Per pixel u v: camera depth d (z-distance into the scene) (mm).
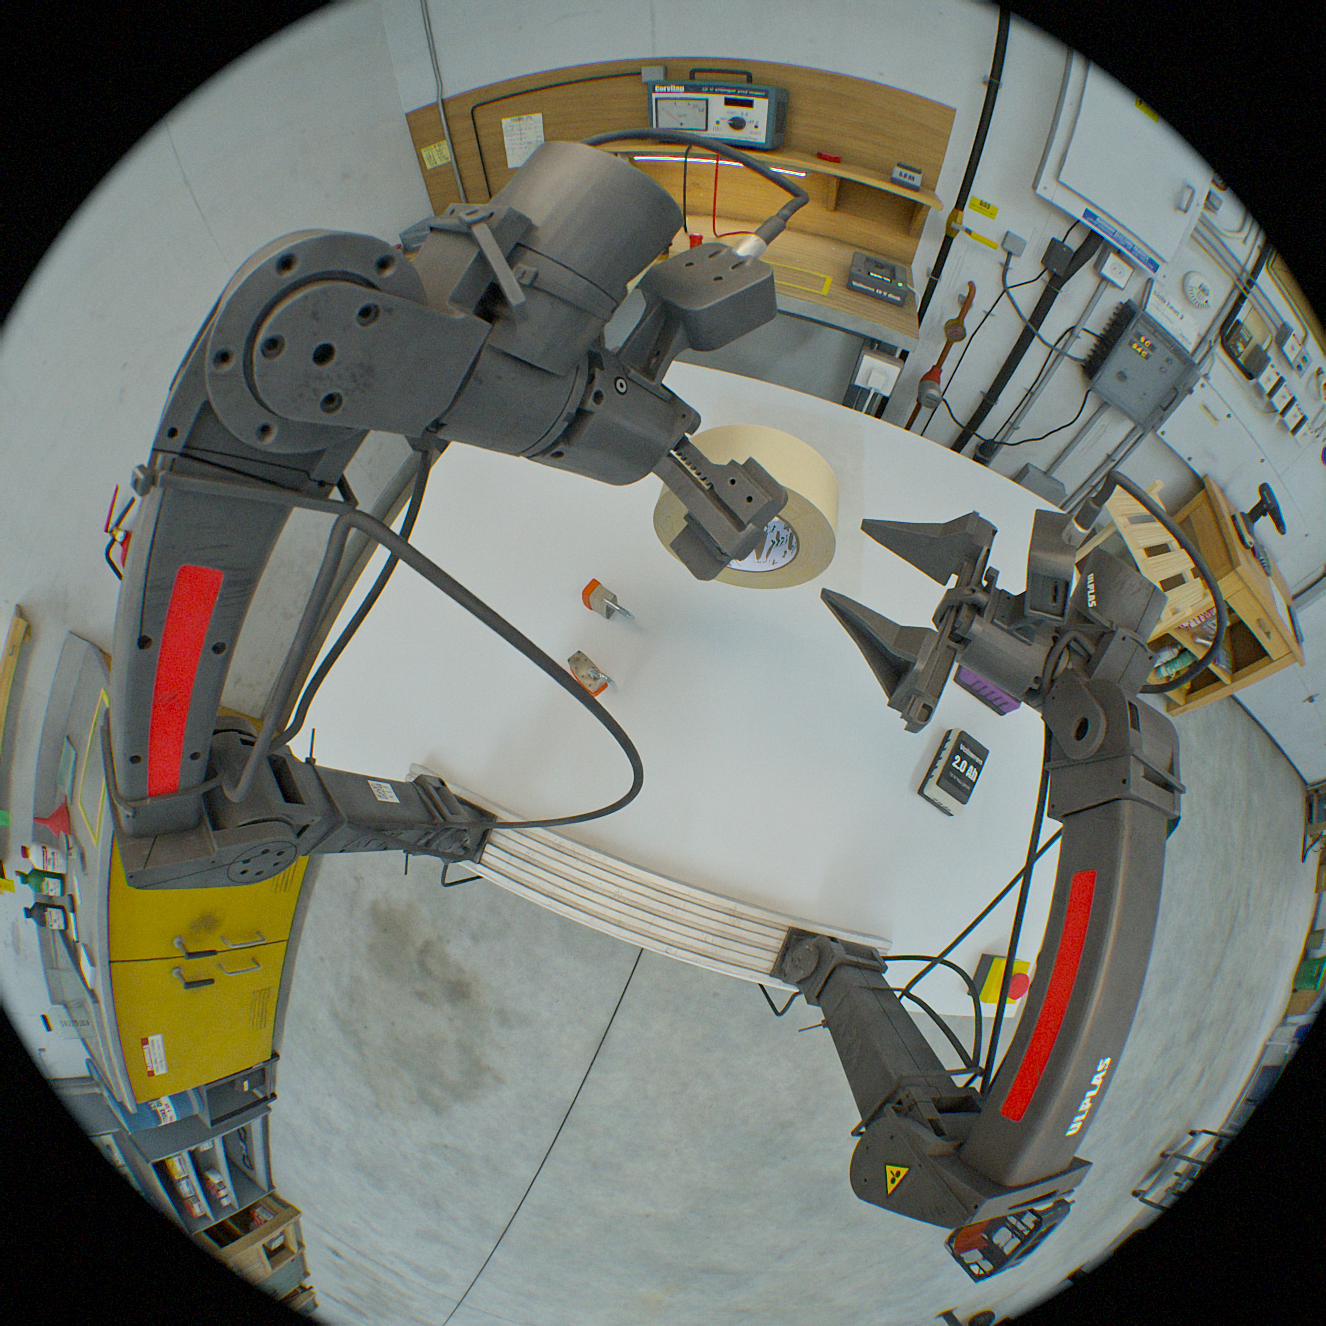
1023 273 657
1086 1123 57
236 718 194
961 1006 451
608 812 299
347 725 609
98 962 255
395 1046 993
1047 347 818
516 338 111
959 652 243
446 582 135
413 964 1104
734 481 197
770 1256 623
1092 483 1121
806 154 605
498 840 529
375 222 820
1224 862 958
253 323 52
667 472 202
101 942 286
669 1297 504
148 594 71
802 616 651
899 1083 169
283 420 77
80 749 418
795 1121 911
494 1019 1054
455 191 893
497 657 640
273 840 170
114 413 389
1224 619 92
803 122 522
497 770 587
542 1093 966
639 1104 958
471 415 126
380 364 81
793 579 341
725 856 548
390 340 78
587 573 680
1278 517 353
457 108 537
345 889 1175
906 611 651
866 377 816
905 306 718
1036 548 165
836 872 535
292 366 64
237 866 155
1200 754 1188
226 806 157
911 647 229
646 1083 986
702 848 552
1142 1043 727
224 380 56
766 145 541
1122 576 164
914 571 675
